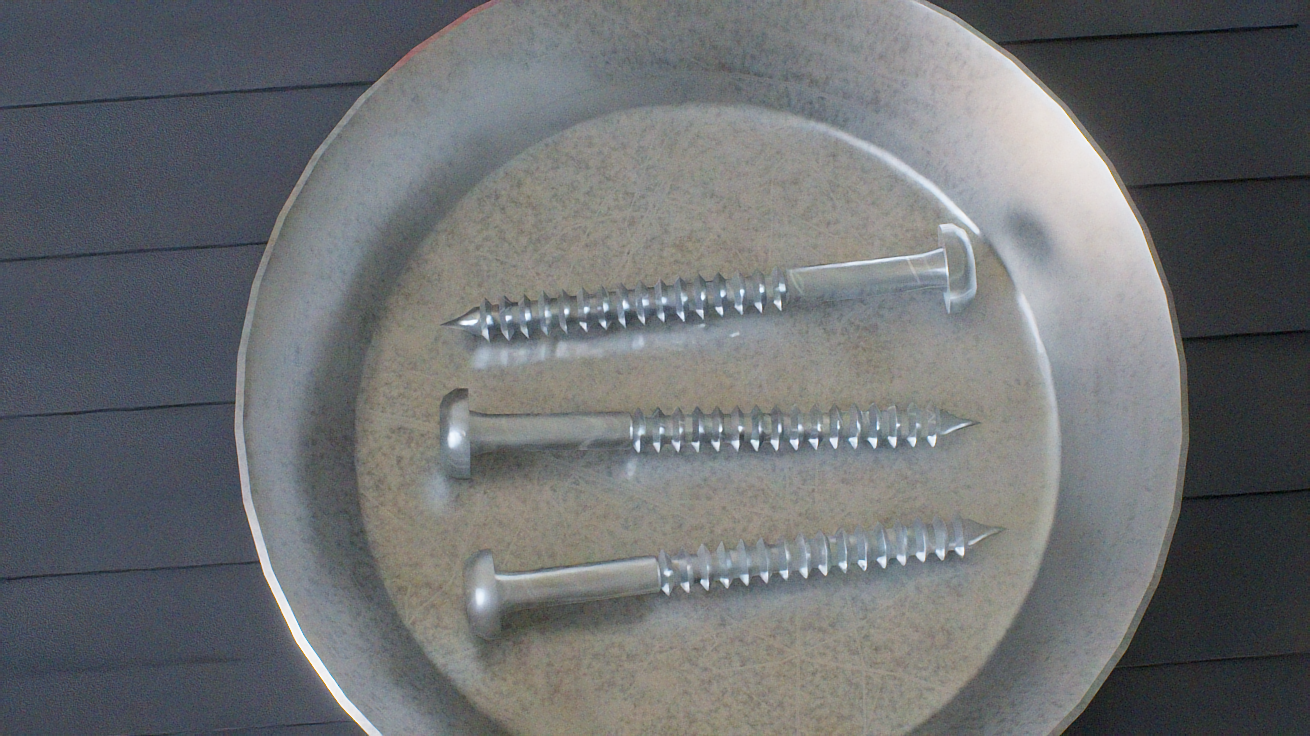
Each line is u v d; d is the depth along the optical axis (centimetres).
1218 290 42.2
